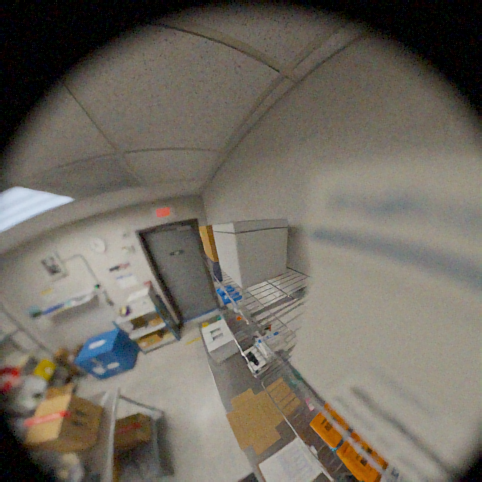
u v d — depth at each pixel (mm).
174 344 2012
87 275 1151
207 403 1220
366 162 196
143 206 1301
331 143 234
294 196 422
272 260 436
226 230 360
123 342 1522
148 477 400
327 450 384
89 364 1034
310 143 278
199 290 2512
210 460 707
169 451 718
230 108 286
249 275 408
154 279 1786
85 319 1269
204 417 1076
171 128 324
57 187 308
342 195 55
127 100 137
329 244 73
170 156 531
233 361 937
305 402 632
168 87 151
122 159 393
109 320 1529
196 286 2438
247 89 209
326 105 181
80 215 793
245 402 665
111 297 1458
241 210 807
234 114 319
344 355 93
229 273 492
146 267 1647
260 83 189
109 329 1565
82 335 1279
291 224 491
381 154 163
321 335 113
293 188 410
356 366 83
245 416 590
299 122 263
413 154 115
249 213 735
